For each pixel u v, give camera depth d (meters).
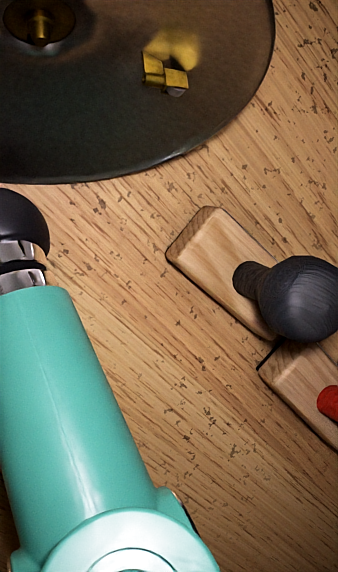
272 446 0.270
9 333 0.151
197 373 0.244
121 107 0.178
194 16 0.137
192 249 0.205
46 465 0.136
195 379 0.244
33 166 0.193
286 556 0.291
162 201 0.219
